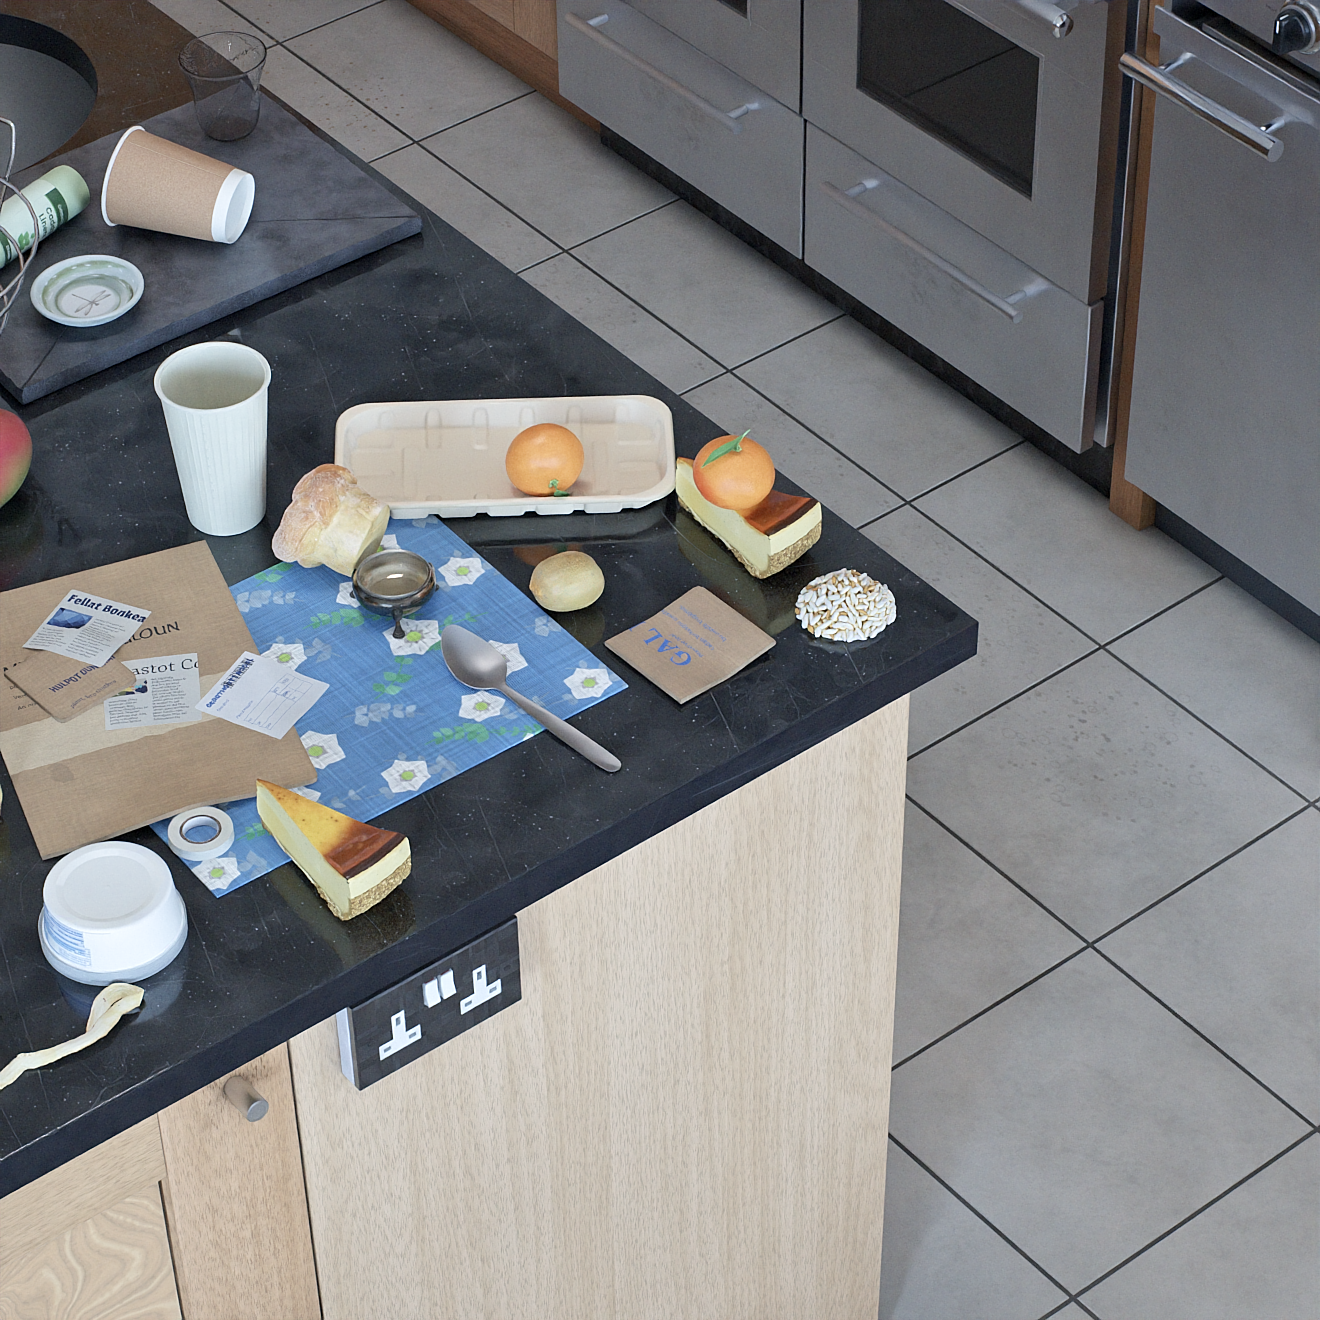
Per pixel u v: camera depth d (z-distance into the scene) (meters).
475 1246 2.869
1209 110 3.710
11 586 2.832
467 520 2.885
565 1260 2.964
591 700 2.723
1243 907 3.826
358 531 2.788
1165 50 3.808
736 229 4.735
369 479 2.921
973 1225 3.508
